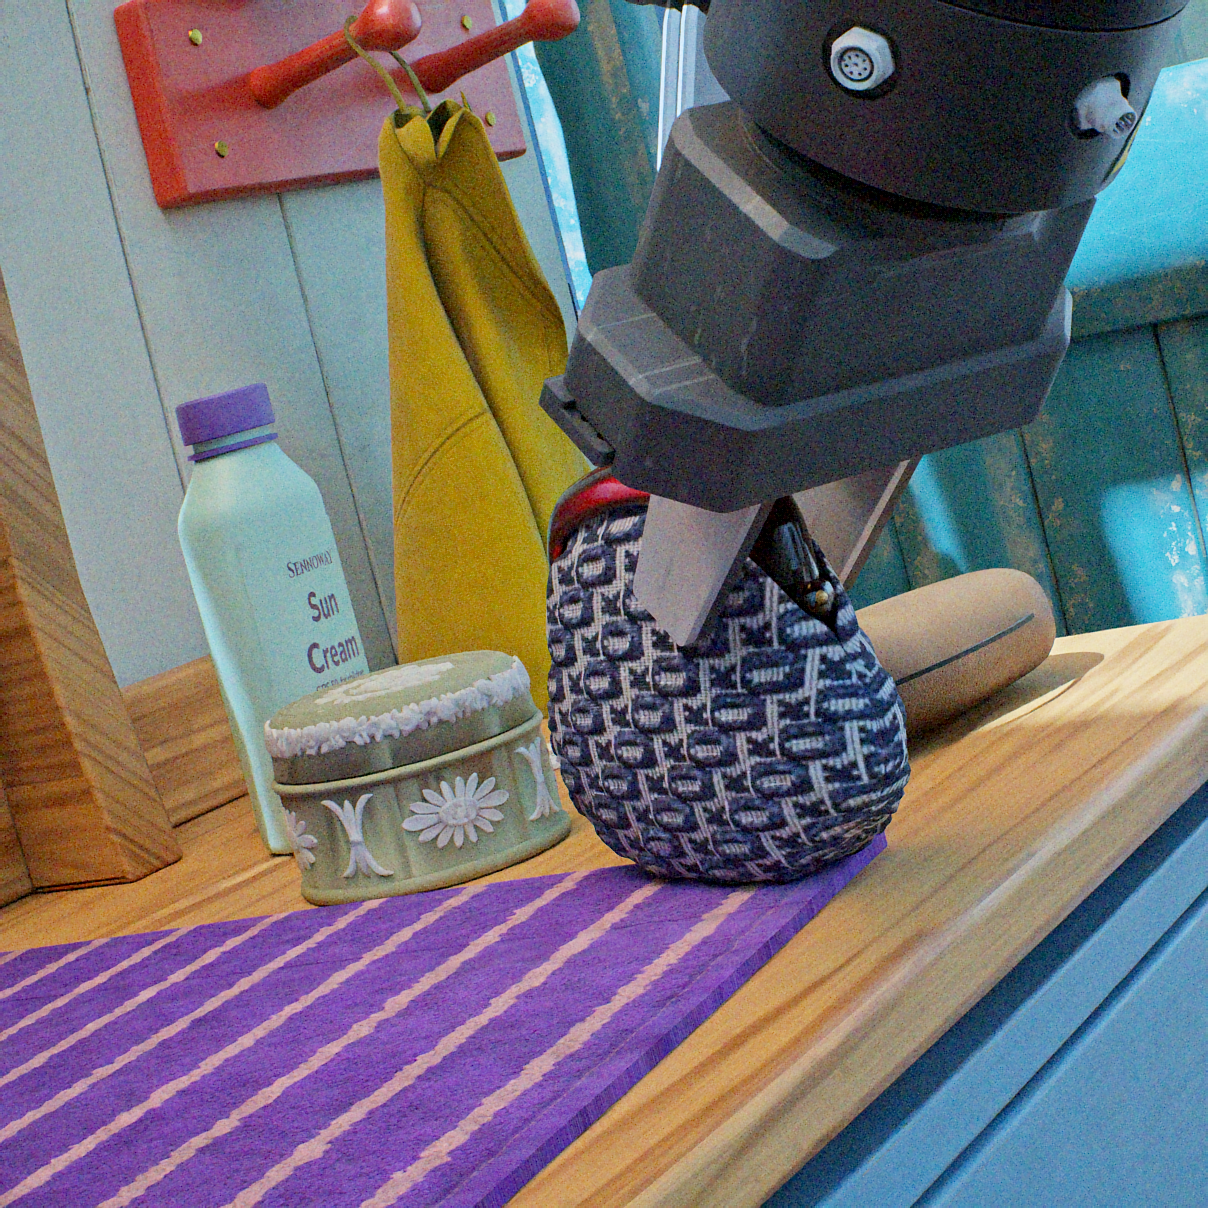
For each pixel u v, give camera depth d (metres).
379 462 1.109
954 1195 0.546
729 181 0.476
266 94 1.034
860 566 0.582
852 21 0.439
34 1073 0.567
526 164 1.250
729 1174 0.435
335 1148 0.457
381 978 0.584
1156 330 1.196
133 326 0.976
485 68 1.196
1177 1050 0.677
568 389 0.504
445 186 0.991
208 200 1.011
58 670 0.812
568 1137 0.441
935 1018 0.514
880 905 0.557
